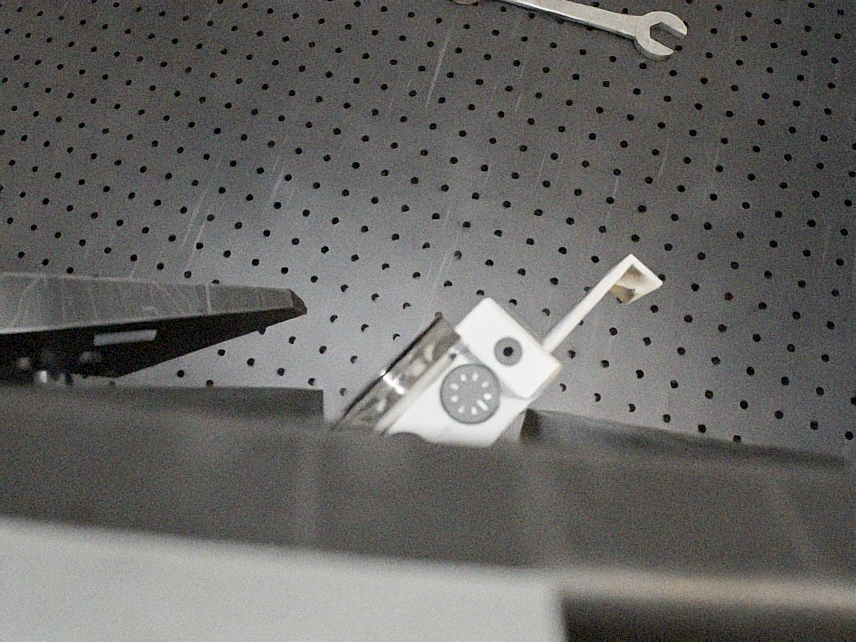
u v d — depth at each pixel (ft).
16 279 0.381
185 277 1.303
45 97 1.447
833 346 1.156
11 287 0.377
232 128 1.379
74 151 1.401
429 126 1.345
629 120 1.331
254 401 0.225
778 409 1.137
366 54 1.403
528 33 1.376
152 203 1.350
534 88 1.341
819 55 1.306
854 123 1.261
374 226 1.293
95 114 1.421
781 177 1.246
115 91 1.432
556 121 1.317
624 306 1.209
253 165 1.351
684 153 1.276
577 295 1.222
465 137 1.325
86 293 0.403
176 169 1.366
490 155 1.310
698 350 1.176
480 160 1.309
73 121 1.422
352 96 1.373
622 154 1.286
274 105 1.384
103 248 1.334
